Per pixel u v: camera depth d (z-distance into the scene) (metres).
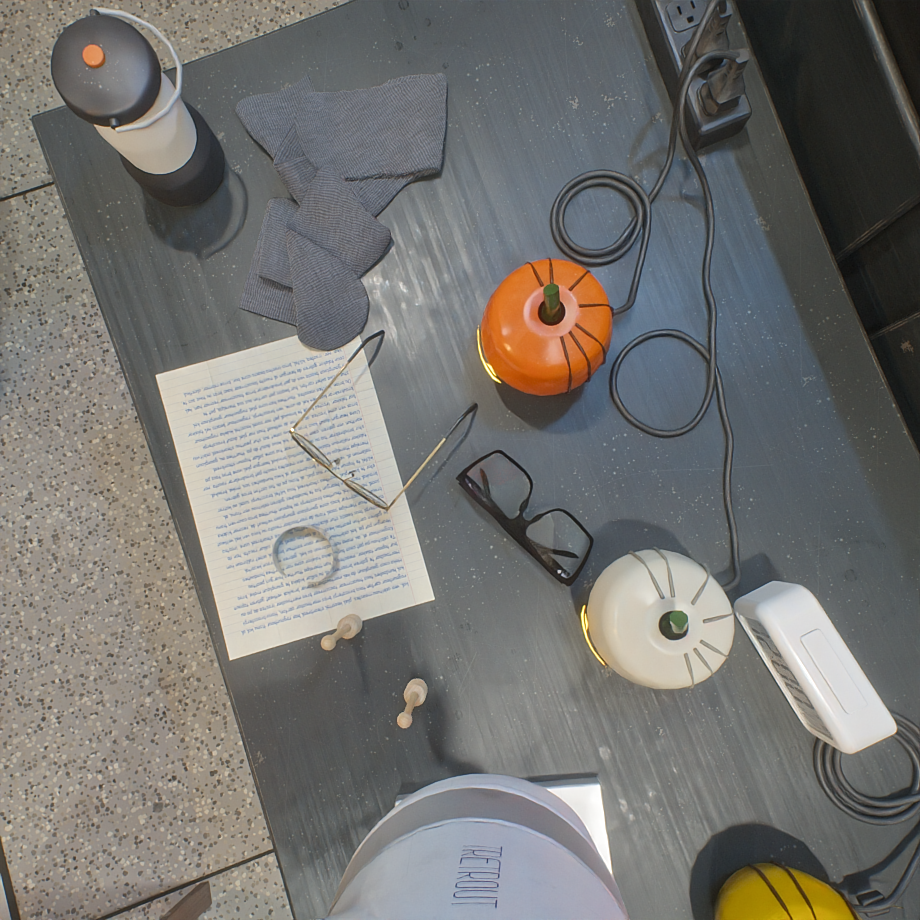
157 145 0.619
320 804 0.657
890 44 0.581
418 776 0.655
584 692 0.654
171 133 0.620
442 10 0.713
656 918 0.636
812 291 0.673
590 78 0.700
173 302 0.703
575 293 0.579
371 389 0.686
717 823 0.640
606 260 0.679
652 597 0.557
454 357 0.685
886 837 0.633
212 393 0.694
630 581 0.568
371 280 0.695
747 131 0.688
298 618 0.672
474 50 0.708
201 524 0.684
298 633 0.671
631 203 0.688
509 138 0.700
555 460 0.672
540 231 0.691
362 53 0.714
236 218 0.707
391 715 0.661
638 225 0.674
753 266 0.678
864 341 0.667
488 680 0.659
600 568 0.662
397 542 0.673
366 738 0.660
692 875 0.637
